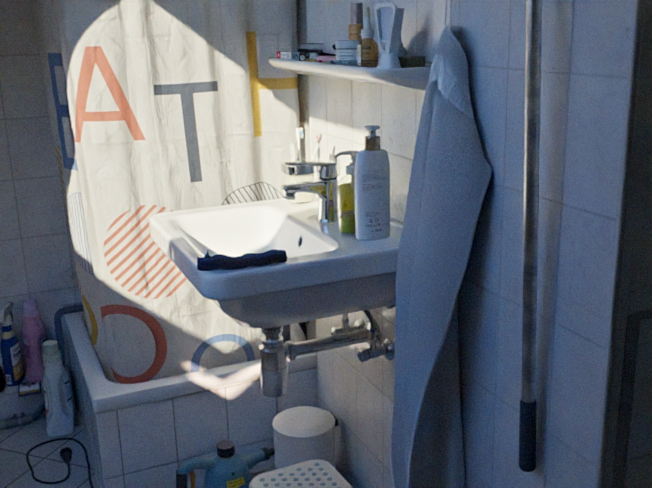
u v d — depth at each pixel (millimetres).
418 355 1483
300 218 1831
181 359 2238
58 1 1949
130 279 2125
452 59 1380
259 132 2160
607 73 1107
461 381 1586
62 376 2563
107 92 1968
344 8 1848
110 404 2103
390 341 1853
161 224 1805
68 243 2736
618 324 1173
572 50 1165
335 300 1617
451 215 1406
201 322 2229
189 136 2072
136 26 1945
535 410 1336
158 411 2170
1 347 2643
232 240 1909
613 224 1136
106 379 2202
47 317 2769
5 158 2586
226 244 1901
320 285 1574
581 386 1248
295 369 2310
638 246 1150
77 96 1973
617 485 1258
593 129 1147
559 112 1210
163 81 2013
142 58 1971
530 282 1267
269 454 2233
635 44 1054
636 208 1130
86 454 2447
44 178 2651
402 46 1581
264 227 1943
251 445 2318
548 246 1277
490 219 1417
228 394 2246
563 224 1236
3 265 2666
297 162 1727
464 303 1535
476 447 1566
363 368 2026
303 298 1577
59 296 2768
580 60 1153
